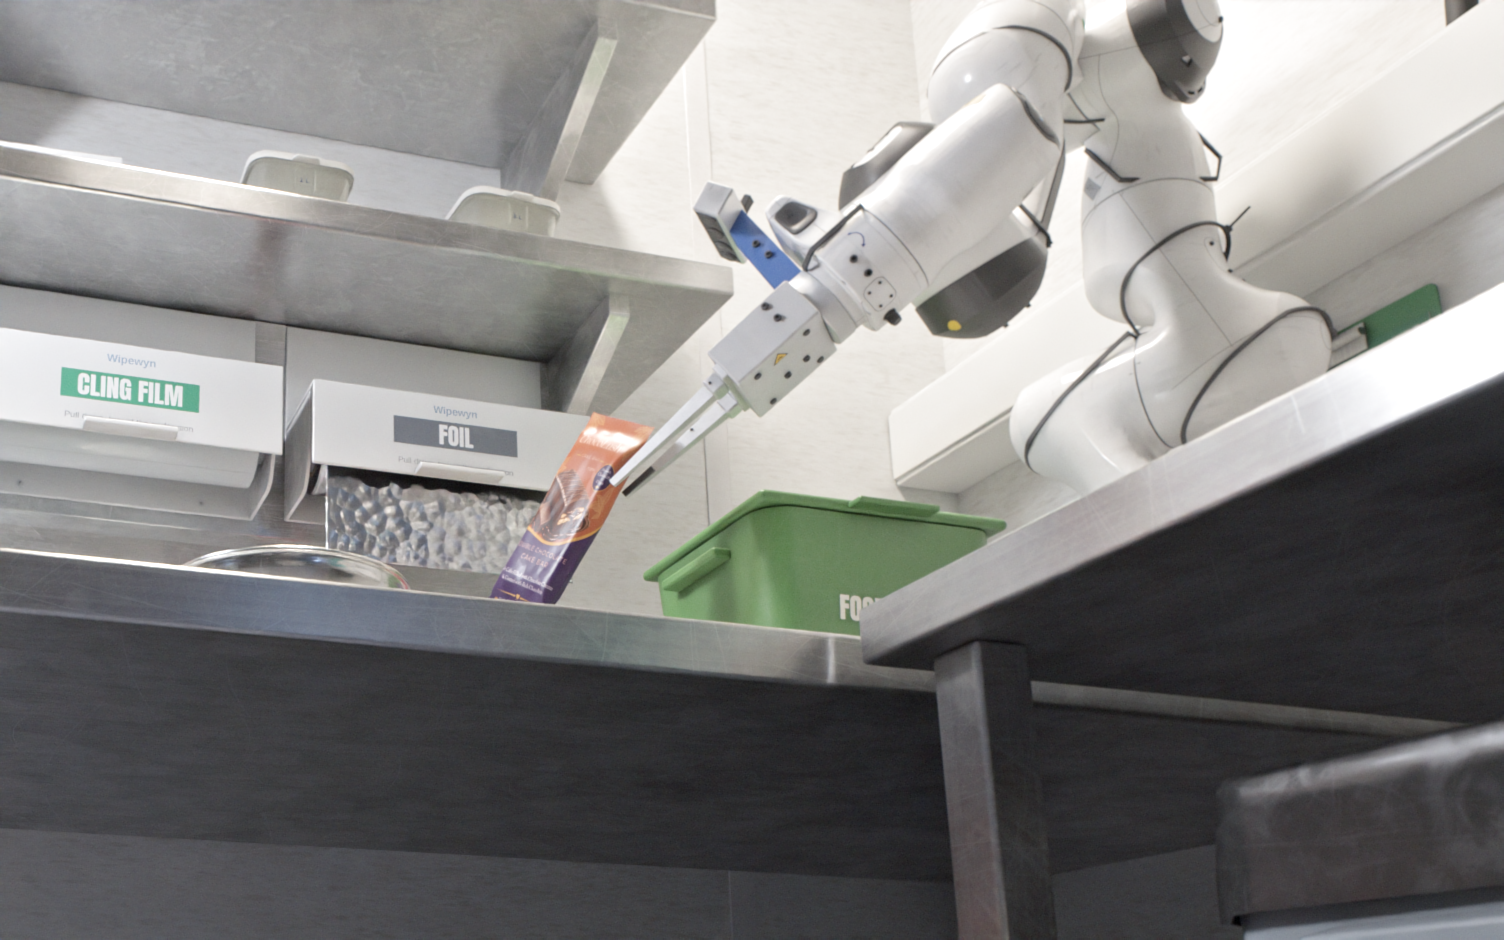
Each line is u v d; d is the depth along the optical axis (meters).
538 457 1.447
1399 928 0.629
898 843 1.484
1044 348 1.608
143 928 1.498
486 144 1.753
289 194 1.371
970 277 1.124
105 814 1.397
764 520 1.201
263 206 1.361
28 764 1.189
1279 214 1.331
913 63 2.012
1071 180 1.715
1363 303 1.348
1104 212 1.336
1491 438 0.602
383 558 1.401
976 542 1.237
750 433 1.814
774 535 1.196
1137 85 1.296
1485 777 0.615
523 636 0.888
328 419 1.398
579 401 1.548
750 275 1.866
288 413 1.516
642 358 1.603
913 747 1.087
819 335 1.103
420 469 1.399
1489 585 0.769
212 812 1.379
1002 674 0.867
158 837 1.522
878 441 1.861
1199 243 1.280
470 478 1.417
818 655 0.938
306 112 1.701
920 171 1.042
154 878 1.511
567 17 1.545
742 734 1.057
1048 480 1.721
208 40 1.587
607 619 0.905
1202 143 1.353
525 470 1.440
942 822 1.371
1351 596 0.788
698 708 0.990
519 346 1.582
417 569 1.569
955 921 1.740
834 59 1.978
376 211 1.391
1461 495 0.658
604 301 1.483
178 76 1.644
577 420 1.468
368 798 1.304
